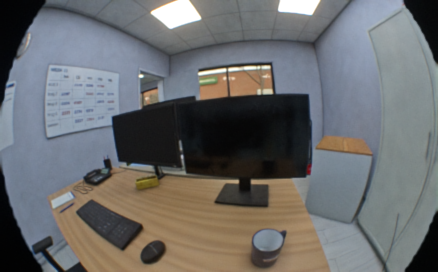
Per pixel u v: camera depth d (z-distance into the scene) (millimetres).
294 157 509
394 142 450
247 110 530
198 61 2802
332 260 541
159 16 1343
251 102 520
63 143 754
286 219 424
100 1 536
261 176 562
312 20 1406
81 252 160
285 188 643
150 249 273
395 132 437
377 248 330
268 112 509
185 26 1790
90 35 826
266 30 2028
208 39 2388
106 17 873
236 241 358
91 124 1157
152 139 693
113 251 240
